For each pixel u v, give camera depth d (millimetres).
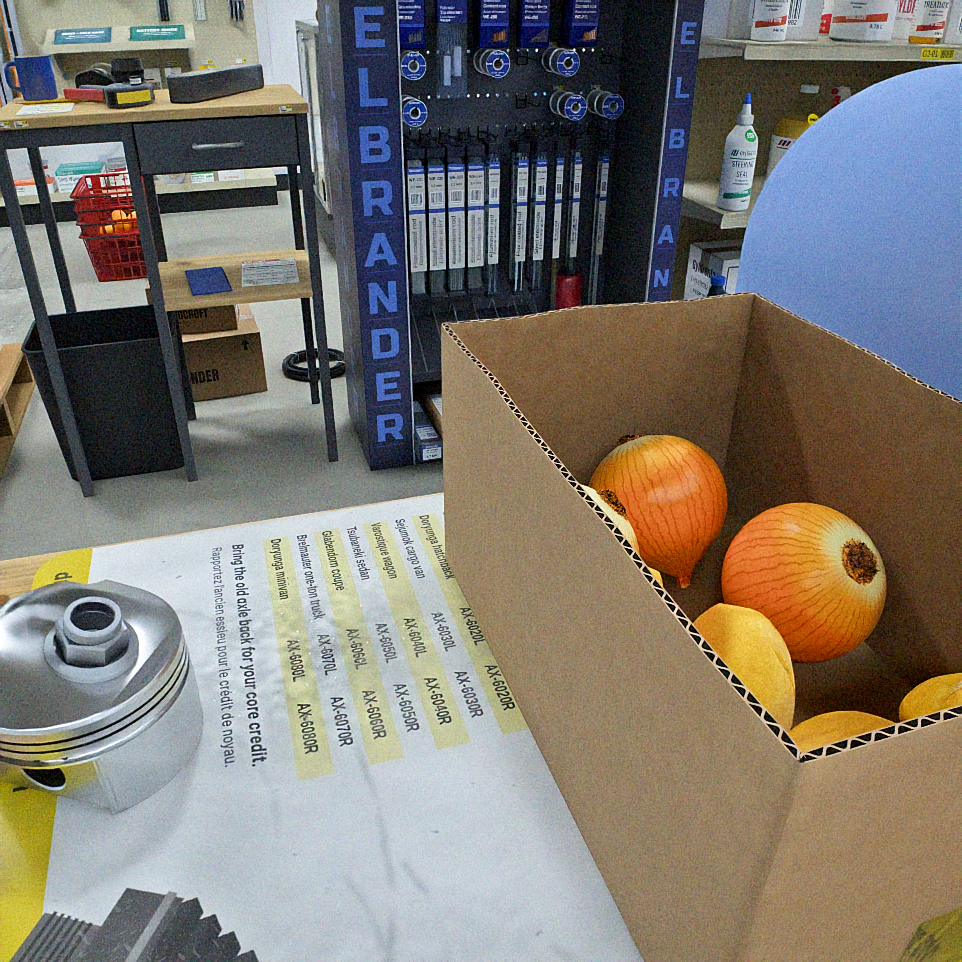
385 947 324
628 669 288
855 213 828
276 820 374
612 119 2202
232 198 4705
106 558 542
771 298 932
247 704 434
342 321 2332
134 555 545
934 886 265
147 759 374
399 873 352
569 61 1999
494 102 2094
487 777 396
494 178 2091
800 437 493
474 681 450
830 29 2136
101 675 359
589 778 344
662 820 280
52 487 2142
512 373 487
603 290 2450
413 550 552
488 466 415
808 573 405
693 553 488
